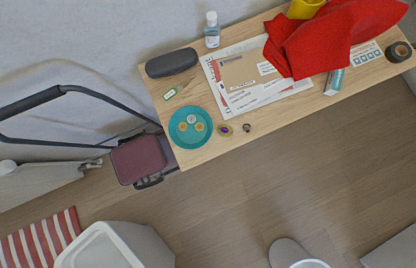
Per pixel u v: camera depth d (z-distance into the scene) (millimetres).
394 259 1064
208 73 518
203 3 450
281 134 1331
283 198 1260
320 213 1239
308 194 1261
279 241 1179
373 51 522
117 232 889
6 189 761
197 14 475
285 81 505
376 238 1207
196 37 559
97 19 374
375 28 402
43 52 392
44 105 555
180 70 506
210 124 481
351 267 1183
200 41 541
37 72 433
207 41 502
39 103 382
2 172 645
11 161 668
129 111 571
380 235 1210
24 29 334
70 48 410
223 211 1255
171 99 514
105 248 1043
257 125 497
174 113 482
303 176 1281
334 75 477
